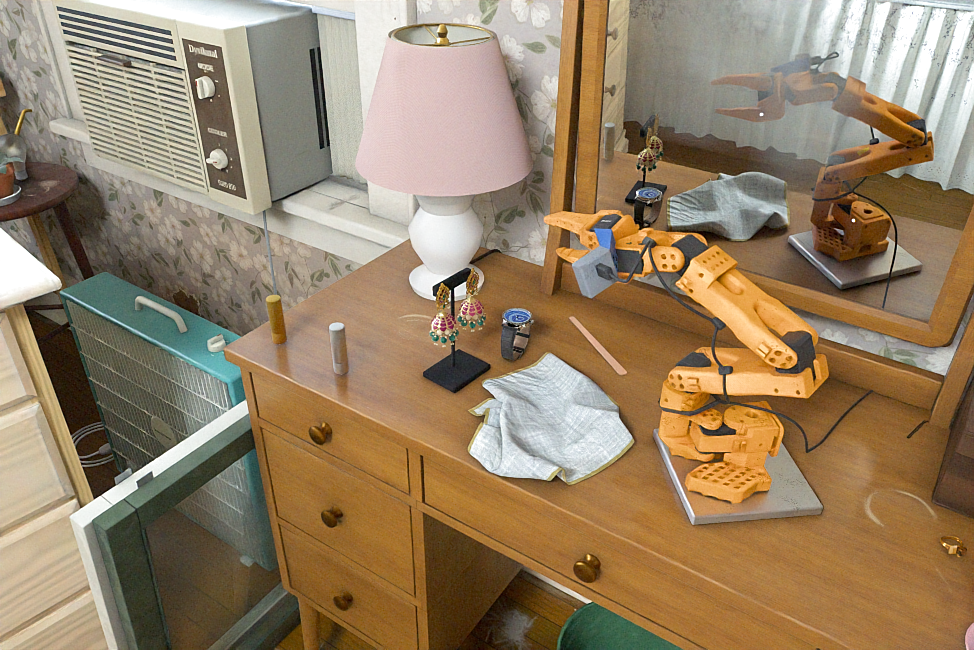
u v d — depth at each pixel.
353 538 1.121
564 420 0.934
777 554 0.774
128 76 1.459
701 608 0.789
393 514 1.032
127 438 1.753
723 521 0.805
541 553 0.894
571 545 0.858
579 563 0.833
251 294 1.832
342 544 1.148
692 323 1.099
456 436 0.913
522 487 0.845
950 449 0.850
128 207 1.961
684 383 0.783
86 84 1.588
